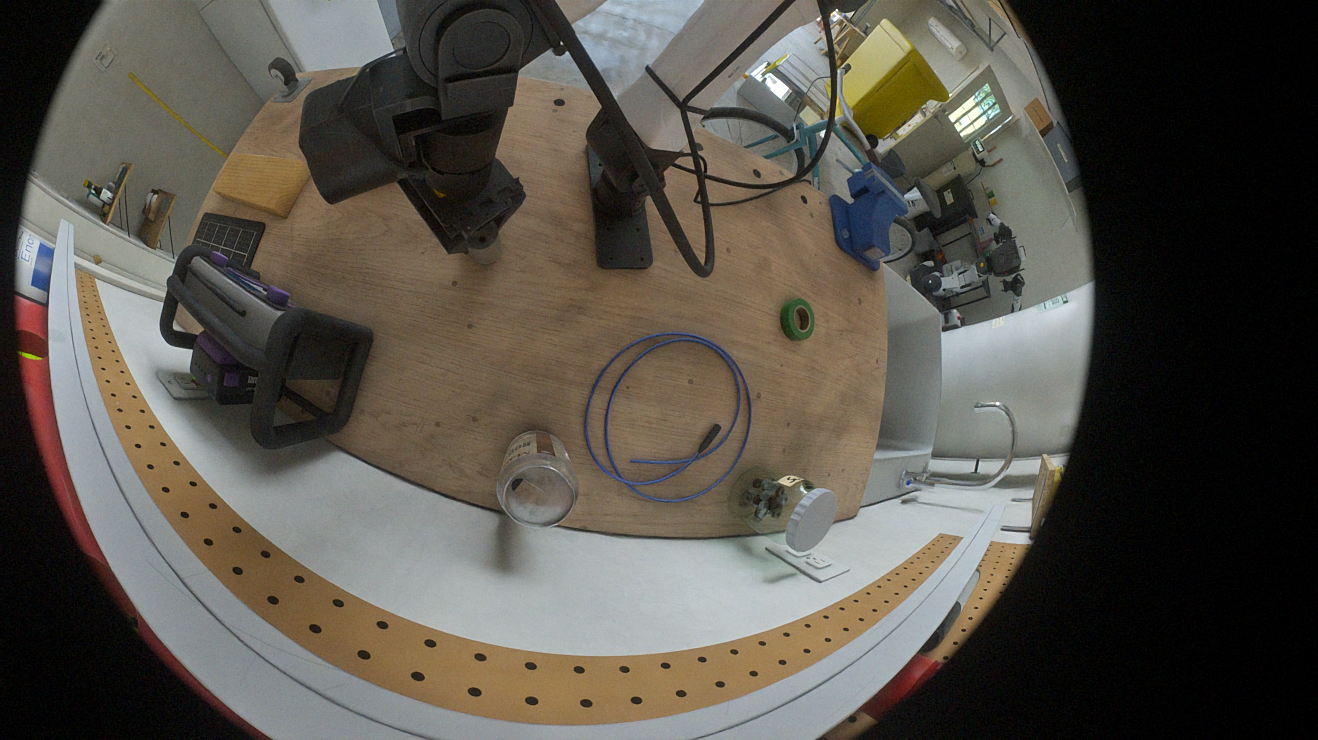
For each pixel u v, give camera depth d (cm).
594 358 34.6
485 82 10.7
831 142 181.3
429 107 13.8
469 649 7.8
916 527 16.1
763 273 39.1
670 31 193.9
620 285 36.9
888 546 15.4
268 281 33.4
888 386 65.4
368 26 118.7
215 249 33.2
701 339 35.7
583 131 42.5
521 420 32.3
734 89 178.9
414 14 7.4
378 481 26.8
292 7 64.0
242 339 16.2
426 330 33.9
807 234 41.9
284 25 67.1
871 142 182.2
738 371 35.1
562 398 33.2
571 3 9.0
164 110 47.7
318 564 10.9
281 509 13.8
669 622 13.5
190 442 11.8
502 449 31.4
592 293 36.4
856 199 41.7
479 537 23.3
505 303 35.4
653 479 31.4
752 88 165.9
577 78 163.7
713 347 35.5
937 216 59.4
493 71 10.7
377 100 11.2
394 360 32.8
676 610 15.1
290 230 35.5
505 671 6.7
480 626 11.4
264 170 33.7
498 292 35.6
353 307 33.8
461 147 15.9
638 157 8.7
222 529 6.5
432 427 31.3
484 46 9.4
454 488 29.7
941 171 132.2
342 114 10.3
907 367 58.9
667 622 13.5
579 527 29.5
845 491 31.0
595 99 44.6
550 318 35.3
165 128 53.9
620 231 37.5
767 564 21.2
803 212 43.1
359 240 35.9
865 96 148.2
